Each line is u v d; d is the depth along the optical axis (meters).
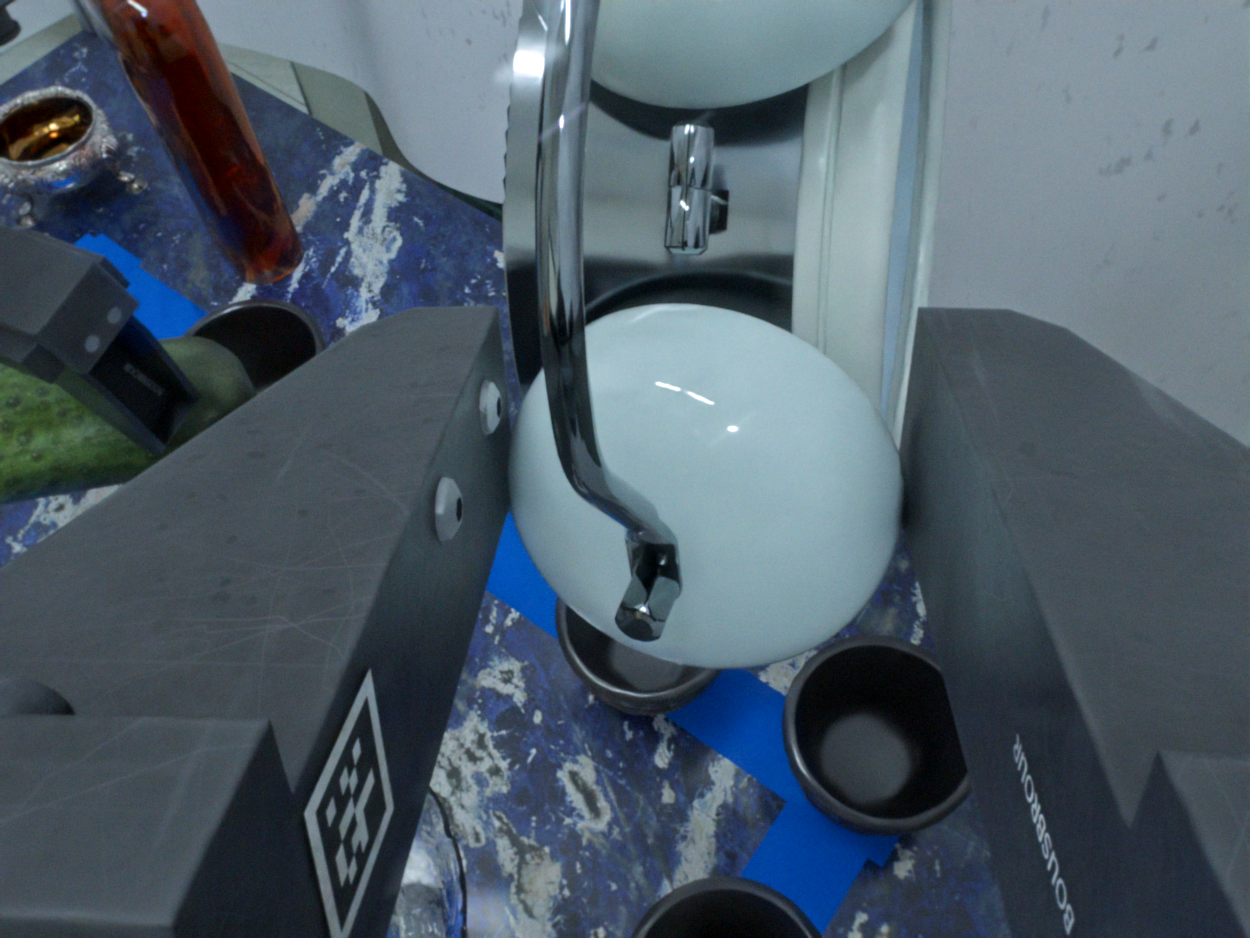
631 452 0.113
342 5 0.617
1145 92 0.319
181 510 0.089
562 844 0.429
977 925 0.408
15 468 0.348
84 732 0.058
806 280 0.125
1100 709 0.066
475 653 0.474
